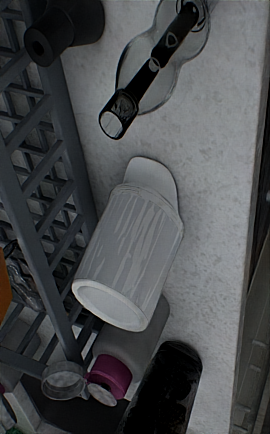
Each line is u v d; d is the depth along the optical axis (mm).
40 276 381
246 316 714
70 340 454
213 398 612
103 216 371
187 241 426
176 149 360
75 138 386
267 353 909
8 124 417
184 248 434
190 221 407
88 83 352
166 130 352
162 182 378
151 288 356
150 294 356
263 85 306
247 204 369
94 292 357
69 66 348
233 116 321
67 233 412
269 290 1046
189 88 320
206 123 333
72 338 457
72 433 1082
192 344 543
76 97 365
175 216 376
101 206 442
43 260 380
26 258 366
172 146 360
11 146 315
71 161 388
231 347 514
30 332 572
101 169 408
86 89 356
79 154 397
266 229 699
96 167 409
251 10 270
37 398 1051
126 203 364
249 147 332
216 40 290
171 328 538
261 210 593
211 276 446
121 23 308
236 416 978
